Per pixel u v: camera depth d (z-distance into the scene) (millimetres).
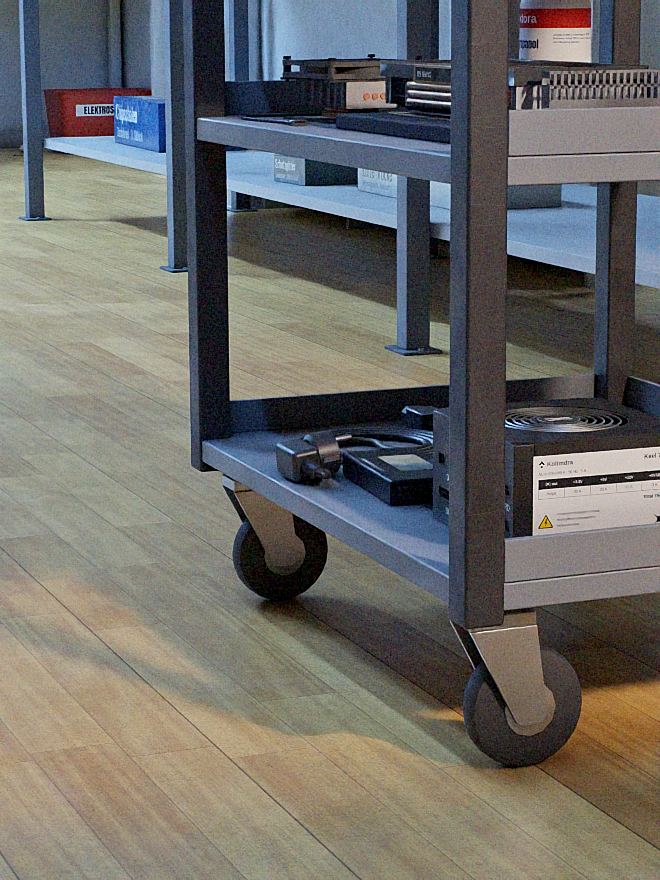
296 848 1476
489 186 1492
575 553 1567
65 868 1444
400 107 1787
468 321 1504
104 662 1891
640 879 1421
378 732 1707
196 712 1757
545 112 1500
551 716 1624
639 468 1627
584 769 1624
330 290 4273
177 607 2060
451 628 1987
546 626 1992
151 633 1976
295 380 3274
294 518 2067
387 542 1669
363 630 1982
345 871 1437
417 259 3492
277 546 2059
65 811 1545
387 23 5087
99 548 2282
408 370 3356
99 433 2884
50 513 2438
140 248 5004
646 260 2990
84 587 2131
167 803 1559
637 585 1591
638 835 1496
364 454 1882
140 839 1493
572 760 1643
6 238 5226
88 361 3454
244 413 2089
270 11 5772
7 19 8311
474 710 1603
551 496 1606
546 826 1513
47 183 6767
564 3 1907
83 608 2058
